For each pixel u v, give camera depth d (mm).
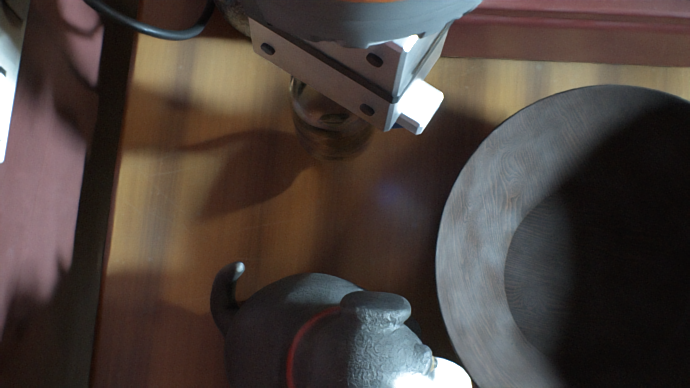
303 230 508
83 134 518
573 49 491
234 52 526
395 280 503
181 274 504
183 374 494
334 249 506
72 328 527
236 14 487
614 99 476
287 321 429
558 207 508
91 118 530
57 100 467
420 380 367
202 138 517
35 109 436
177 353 496
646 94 471
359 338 365
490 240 495
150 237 508
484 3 442
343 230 508
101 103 548
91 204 546
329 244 507
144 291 502
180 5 532
